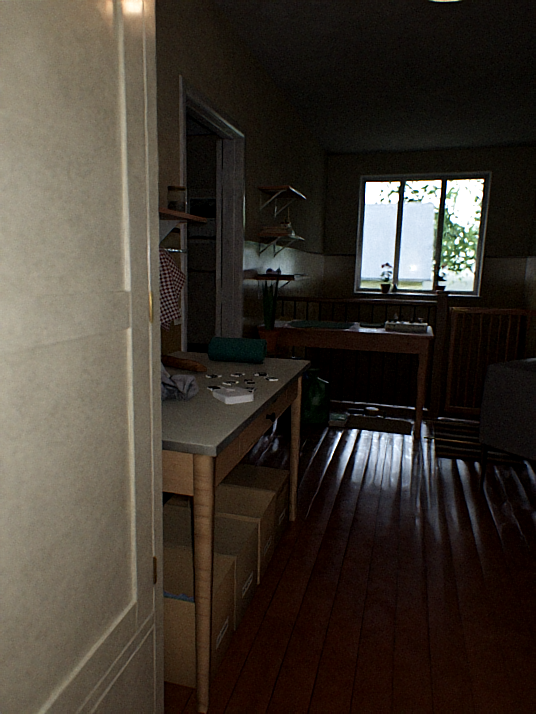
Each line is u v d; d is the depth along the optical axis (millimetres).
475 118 4744
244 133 3287
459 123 4910
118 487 1011
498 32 3046
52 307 775
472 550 2225
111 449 977
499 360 6225
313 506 2590
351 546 2229
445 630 1732
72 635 902
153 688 1213
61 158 786
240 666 1556
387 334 3572
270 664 1566
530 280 5725
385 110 4541
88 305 861
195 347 4652
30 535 778
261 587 1933
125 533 1051
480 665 1587
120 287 967
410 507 2606
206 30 2661
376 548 2218
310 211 5574
